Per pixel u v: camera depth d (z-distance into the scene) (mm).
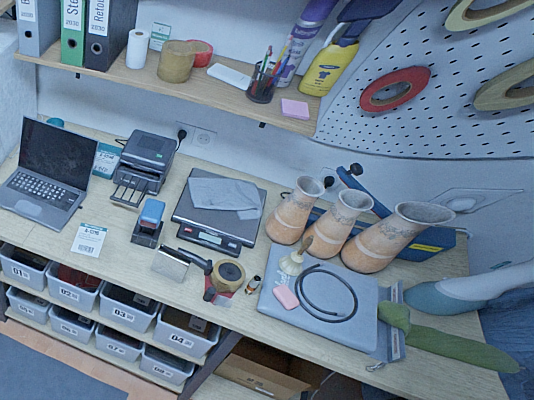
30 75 1694
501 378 1461
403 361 1176
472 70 1156
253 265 1396
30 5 1249
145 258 1437
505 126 1222
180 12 1316
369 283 1280
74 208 1566
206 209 1506
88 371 2090
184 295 1345
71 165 1576
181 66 1210
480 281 1171
